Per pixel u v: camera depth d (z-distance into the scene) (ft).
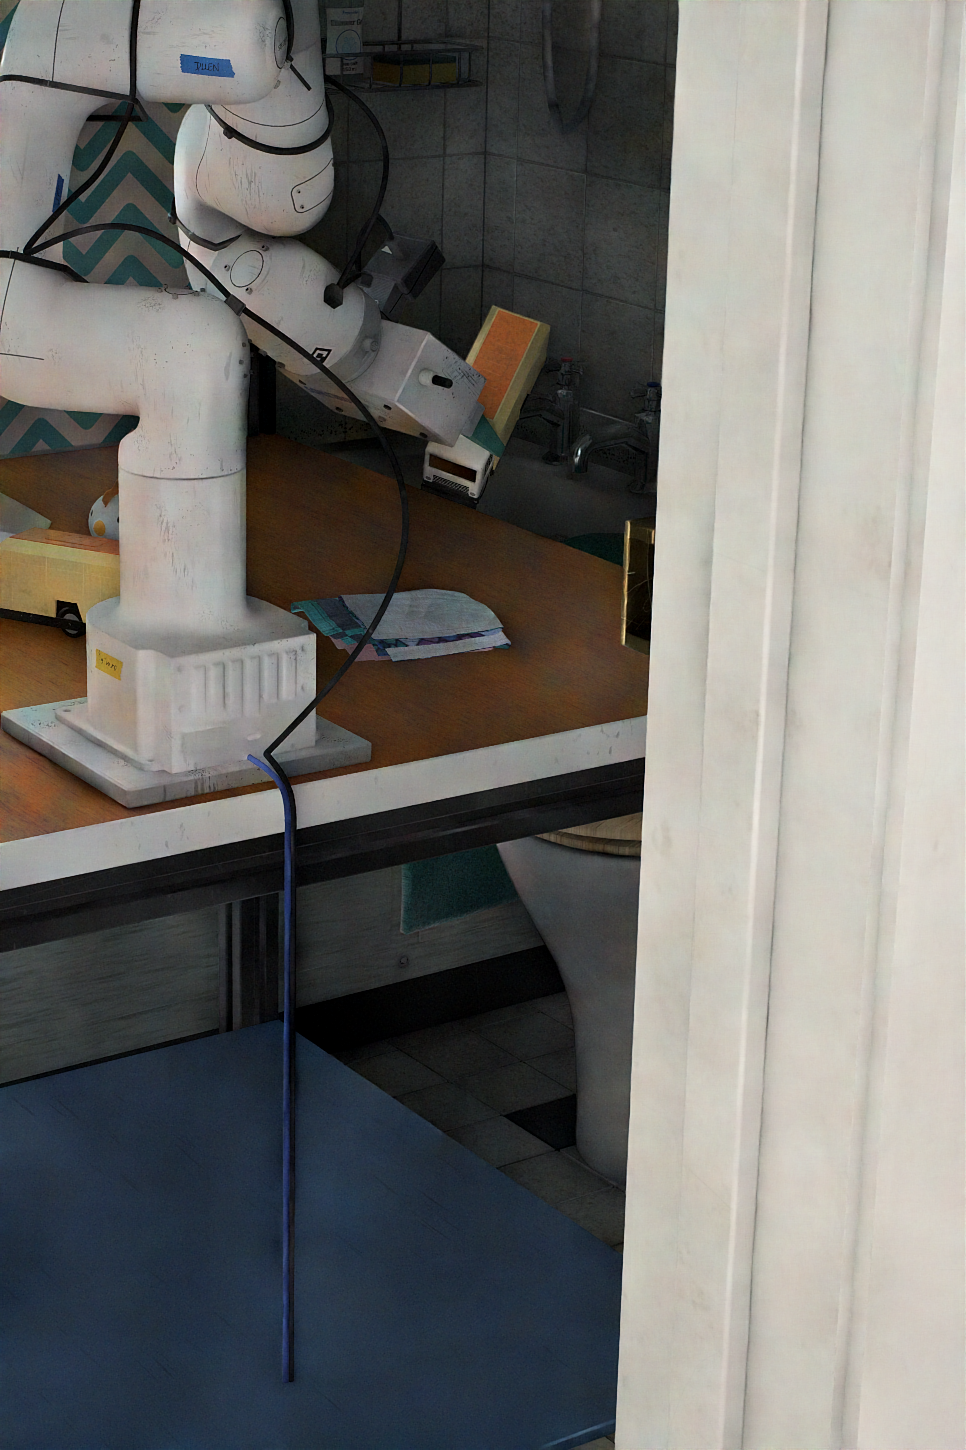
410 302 13.106
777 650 3.270
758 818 3.325
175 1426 7.308
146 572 6.040
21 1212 8.346
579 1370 7.607
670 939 3.556
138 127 8.674
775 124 3.104
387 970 11.136
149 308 5.915
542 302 12.961
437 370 6.855
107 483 8.467
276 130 6.349
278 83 6.123
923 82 2.971
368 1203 8.448
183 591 6.036
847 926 3.283
